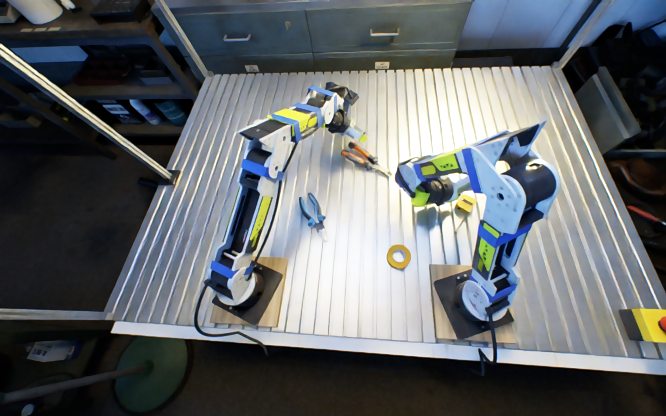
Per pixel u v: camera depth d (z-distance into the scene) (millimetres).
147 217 794
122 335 1358
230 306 628
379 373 1200
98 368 1297
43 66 1859
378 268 674
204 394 1214
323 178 810
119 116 1765
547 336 579
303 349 1267
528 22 1395
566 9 1328
